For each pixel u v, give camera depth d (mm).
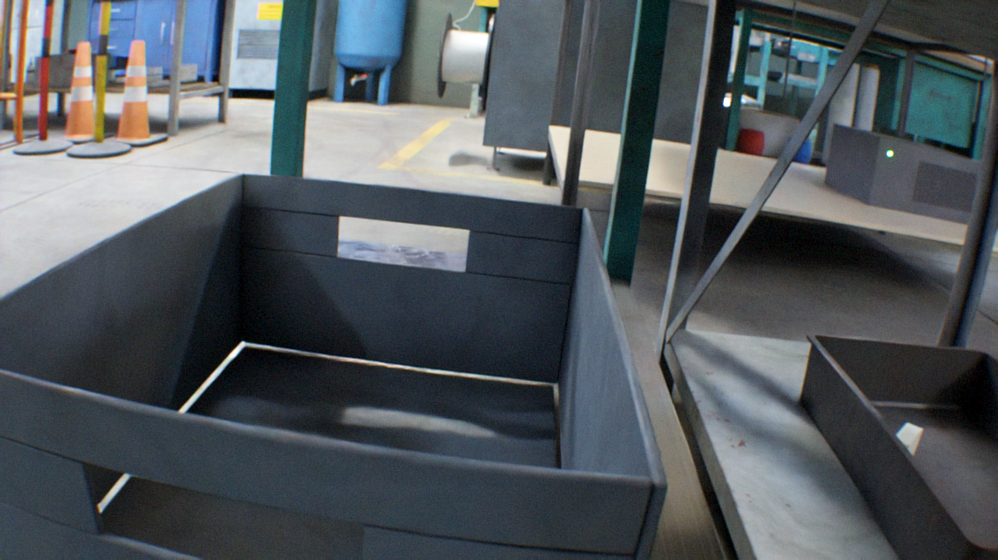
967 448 766
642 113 941
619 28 2716
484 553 227
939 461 734
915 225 1702
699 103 974
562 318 622
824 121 5417
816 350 815
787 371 968
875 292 1879
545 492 219
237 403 536
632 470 255
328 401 562
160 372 471
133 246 415
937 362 863
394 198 596
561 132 2495
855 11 874
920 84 2737
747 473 702
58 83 3149
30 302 304
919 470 545
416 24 5326
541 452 529
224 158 2668
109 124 3418
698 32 2704
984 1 534
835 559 563
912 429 725
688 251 1054
